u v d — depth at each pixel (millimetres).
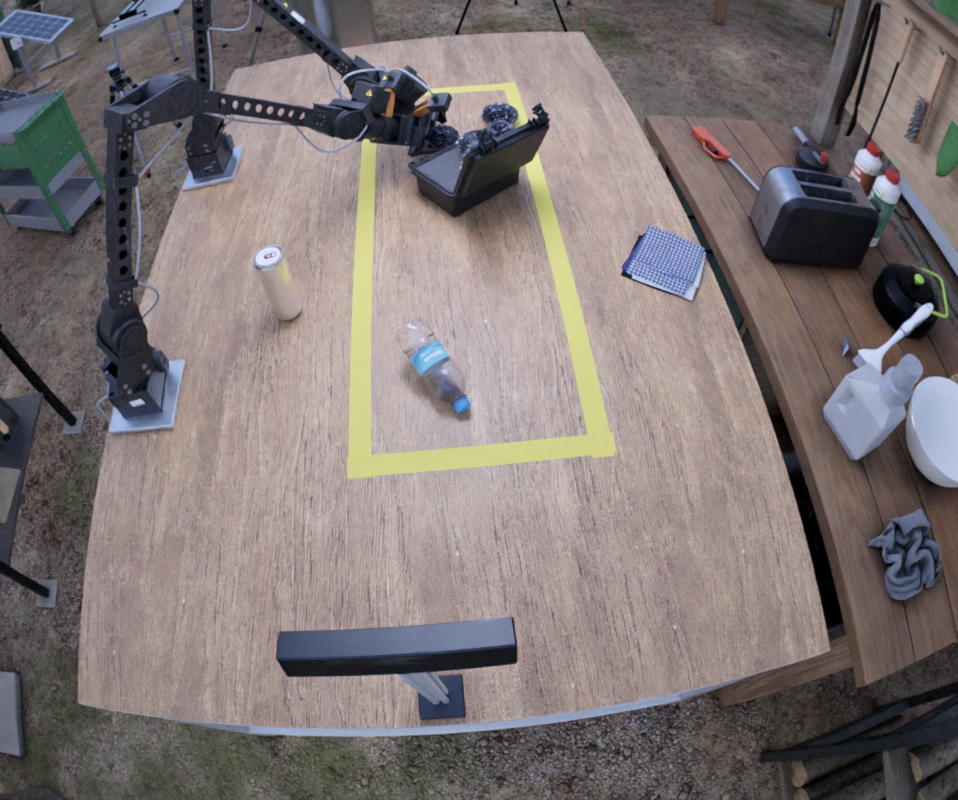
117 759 1403
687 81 3174
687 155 1406
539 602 821
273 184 1341
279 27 3914
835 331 1096
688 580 822
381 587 843
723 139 1453
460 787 1399
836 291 1153
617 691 745
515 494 910
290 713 745
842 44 1181
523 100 1485
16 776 1308
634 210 1231
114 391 951
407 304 1114
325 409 1004
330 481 934
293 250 1211
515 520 888
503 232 1204
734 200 1310
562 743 1452
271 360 1063
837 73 1255
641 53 3376
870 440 868
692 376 1005
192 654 789
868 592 812
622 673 758
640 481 910
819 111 1407
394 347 1064
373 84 1079
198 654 789
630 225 1206
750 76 3266
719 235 1245
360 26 2559
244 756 1443
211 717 737
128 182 755
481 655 402
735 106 3028
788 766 1231
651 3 3939
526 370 1026
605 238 1186
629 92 3076
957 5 645
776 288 1159
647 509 885
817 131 1450
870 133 1181
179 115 748
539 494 908
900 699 1262
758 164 1394
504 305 1102
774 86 3210
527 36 1722
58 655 1578
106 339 888
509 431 967
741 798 1299
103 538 889
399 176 1321
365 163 1357
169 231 1285
